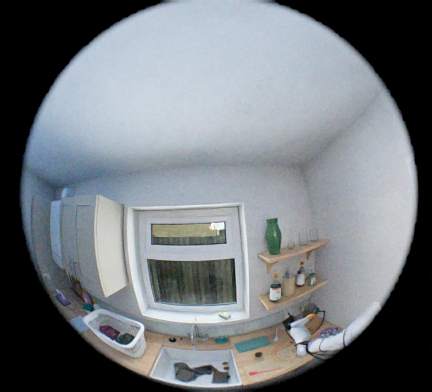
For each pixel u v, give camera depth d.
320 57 0.120
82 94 0.147
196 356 0.341
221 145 0.717
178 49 0.176
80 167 0.600
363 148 0.339
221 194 0.903
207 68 0.266
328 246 0.665
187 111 0.451
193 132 0.587
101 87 0.187
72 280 0.407
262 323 0.608
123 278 0.598
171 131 0.556
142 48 0.126
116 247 0.634
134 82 0.247
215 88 0.353
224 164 0.952
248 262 0.781
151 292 0.797
